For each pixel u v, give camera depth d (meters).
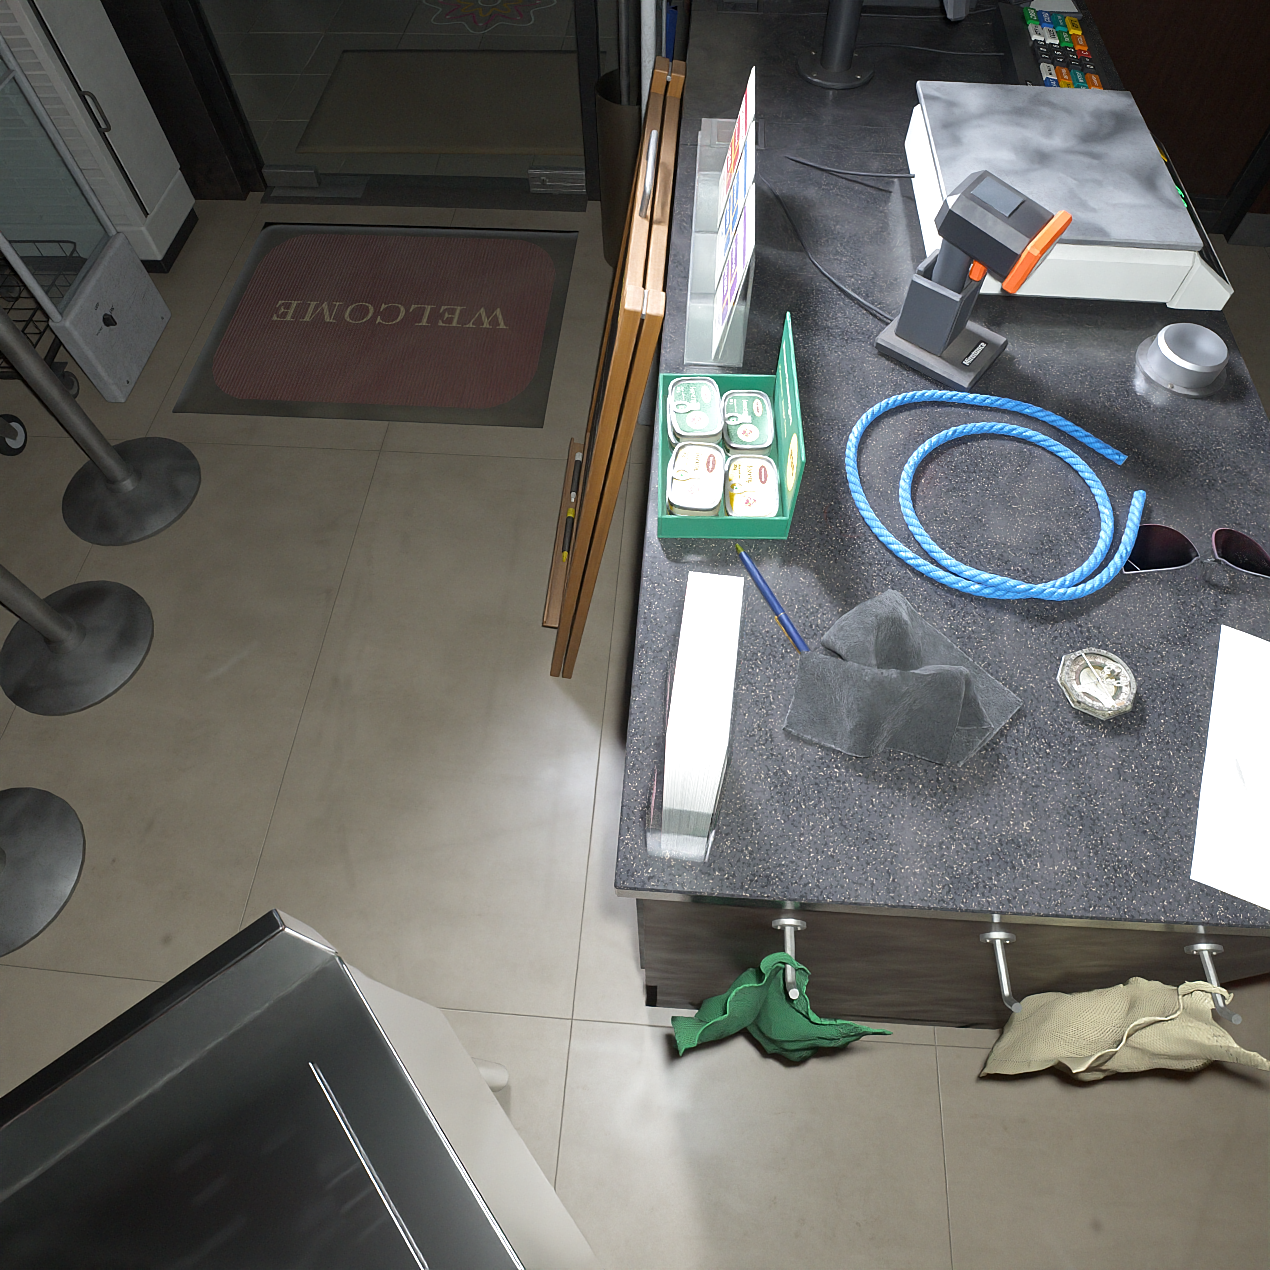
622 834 0.612
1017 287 0.721
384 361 2.127
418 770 1.583
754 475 0.756
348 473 1.948
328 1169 0.532
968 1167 1.256
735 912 0.656
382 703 1.653
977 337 0.848
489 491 1.918
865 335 0.875
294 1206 0.521
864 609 0.659
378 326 2.193
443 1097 0.623
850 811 0.619
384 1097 0.559
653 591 0.717
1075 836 0.609
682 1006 1.334
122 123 2.058
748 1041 1.348
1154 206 0.841
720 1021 0.693
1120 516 0.755
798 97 1.111
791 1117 1.293
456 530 1.863
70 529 1.852
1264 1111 1.286
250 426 2.025
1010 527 0.749
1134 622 0.699
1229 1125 1.277
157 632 1.736
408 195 2.484
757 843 0.608
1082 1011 0.813
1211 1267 1.184
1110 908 0.583
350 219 2.436
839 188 1.006
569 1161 1.264
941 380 0.830
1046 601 0.710
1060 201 0.844
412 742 1.611
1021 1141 1.272
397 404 2.051
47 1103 0.476
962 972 0.846
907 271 0.927
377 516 1.884
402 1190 0.532
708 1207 1.233
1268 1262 1.185
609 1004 1.377
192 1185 0.526
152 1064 0.533
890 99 1.109
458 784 1.569
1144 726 0.652
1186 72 2.043
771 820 0.616
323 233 2.396
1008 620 0.701
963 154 0.885
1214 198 2.306
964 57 1.167
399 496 1.913
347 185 2.512
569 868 1.490
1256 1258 1.188
